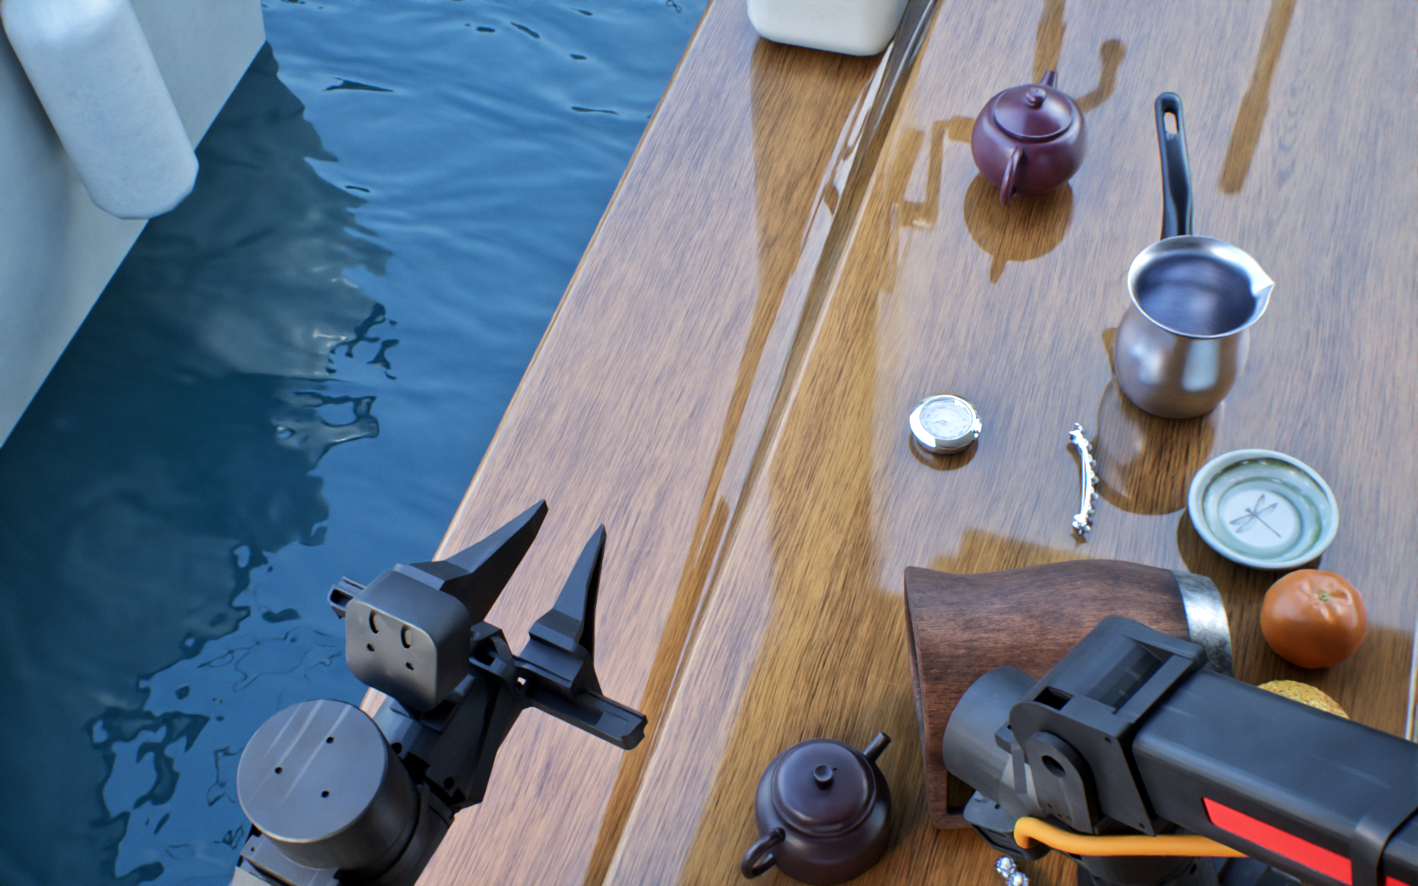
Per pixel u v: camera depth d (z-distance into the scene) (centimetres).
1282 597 101.6
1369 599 106.2
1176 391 111.0
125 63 309.9
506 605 117.5
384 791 65.1
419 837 69.7
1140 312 109.6
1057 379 118.1
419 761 72.3
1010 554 110.0
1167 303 116.6
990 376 118.7
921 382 118.8
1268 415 115.0
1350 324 119.1
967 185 129.6
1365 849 57.1
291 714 66.7
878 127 142.5
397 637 67.1
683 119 144.8
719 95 146.2
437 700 68.1
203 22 385.7
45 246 345.2
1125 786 67.2
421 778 71.1
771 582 110.1
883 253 126.1
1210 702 65.2
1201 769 62.9
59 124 318.3
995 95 126.4
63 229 350.6
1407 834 56.3
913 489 113.5
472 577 77.8
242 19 407.0
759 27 146.8
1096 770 68.2
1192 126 131.6
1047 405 116.8
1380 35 136.1
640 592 117.4
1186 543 109.6
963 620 93.8
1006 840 84.3
